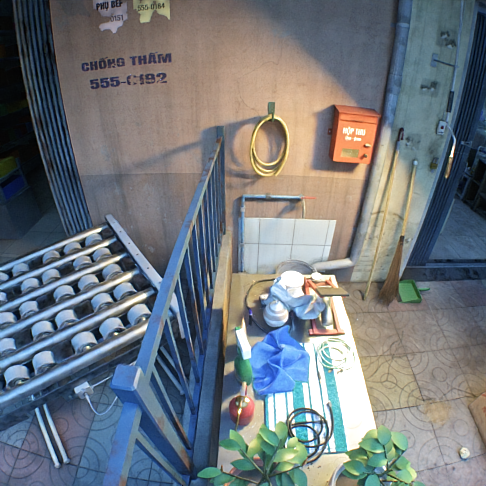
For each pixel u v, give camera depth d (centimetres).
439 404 147.1
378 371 171.1
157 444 55.4
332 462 70.2
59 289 120.6
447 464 115.8
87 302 118.6
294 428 79.2
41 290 118.6
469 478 106.4
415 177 185.5
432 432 133.0
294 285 123.0
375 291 233.1
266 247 219.7
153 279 128.0
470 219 344.2
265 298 120.8
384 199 196.3
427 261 267.0
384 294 216.3
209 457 91.9
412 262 259.6
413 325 201.6
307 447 73.5
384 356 180.4
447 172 139.3
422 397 152.7
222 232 194.2
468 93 168.7
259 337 109.3
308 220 205.7
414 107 157.9
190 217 89.5
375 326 202.5
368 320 207.5
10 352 94.7
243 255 222.4
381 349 185.3
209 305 138.5
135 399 40.4
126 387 38.6
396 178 186.6
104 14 128.1
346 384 92.1
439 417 140.0
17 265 129.3
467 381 157.7
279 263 228.6
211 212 140.0
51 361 93.3
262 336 109.7
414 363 174.0
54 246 144.4
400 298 224.9
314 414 82.9
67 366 91.4
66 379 98.9
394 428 138.3
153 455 47.5
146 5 127.2
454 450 121.6
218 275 173.4
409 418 142.3
